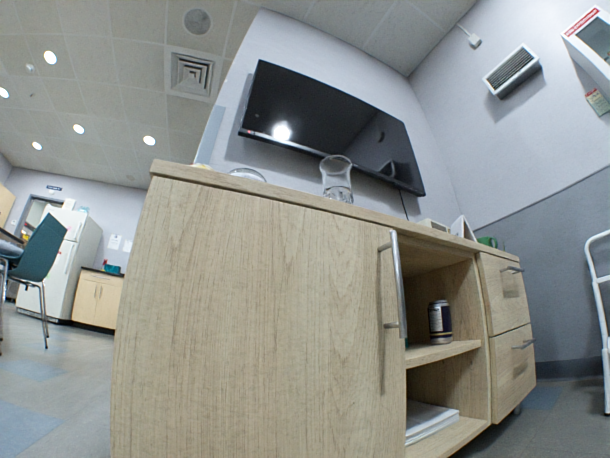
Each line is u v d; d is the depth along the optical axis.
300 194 0.361
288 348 0.271
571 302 0.665
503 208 1.094
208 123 0.810
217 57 1.863
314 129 0.927
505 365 0.457
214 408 0.210
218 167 0.765
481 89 1.238
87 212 2.961
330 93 1.095
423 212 1.173
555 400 0.474
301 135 0.880
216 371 0.228
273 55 1.171
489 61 1.150
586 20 0.409
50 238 1.049
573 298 0.660
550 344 0.710
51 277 2.213
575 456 0.196
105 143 2.749
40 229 0.934
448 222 1.263
